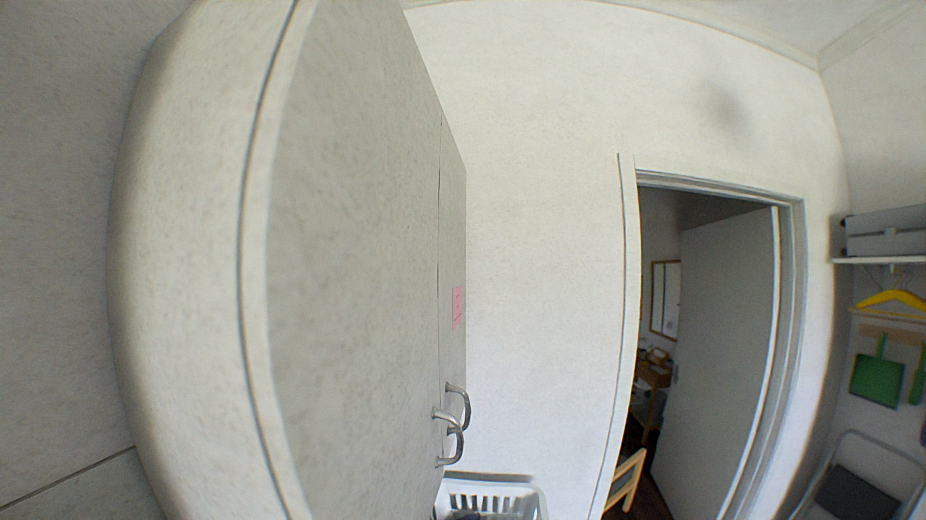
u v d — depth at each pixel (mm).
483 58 734
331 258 137
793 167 594
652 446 1964
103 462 82
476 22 735
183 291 93
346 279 153
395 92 206
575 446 714
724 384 1010
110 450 93
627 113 685
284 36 87
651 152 680
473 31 736
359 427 154
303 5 86
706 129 650
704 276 1308
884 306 388
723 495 768
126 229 107
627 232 683
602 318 706
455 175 530
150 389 104
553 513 721
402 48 206
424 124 302
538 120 719
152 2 93
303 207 111
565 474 717
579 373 714
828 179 560
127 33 85
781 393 645
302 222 111
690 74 648
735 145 635
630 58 676
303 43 87
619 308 700
